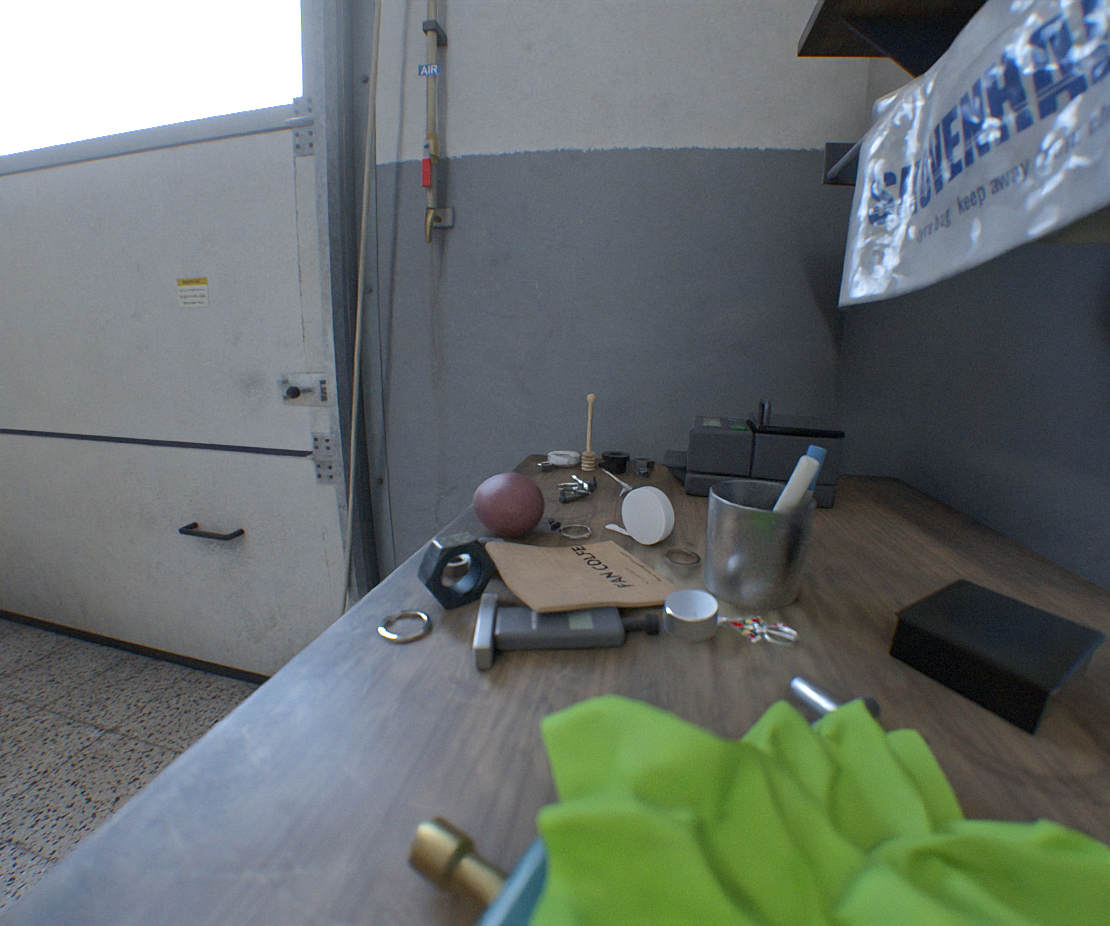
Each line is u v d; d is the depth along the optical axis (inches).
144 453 47.64
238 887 5.08
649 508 15.93
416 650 10.12
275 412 43.44
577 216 37.27
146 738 44.05
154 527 49.92
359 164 38.82
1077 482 14.53
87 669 52.98
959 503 20.85
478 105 36.33
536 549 14.73
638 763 4.95
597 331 39.21
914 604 10.22
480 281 39.76
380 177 38.96
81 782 38.31
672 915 4.03
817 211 34.28
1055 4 7.40
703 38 32.63
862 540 17.01
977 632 9.04
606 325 38.97
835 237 34.50
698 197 35.48
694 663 10.00
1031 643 8.60
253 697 8.27
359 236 40.34
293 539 46.59
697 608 11.05
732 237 35.78
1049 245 15.97
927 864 4.88
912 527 18.41
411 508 45.98
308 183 37.69
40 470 51.44
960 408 21.17
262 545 47.53
